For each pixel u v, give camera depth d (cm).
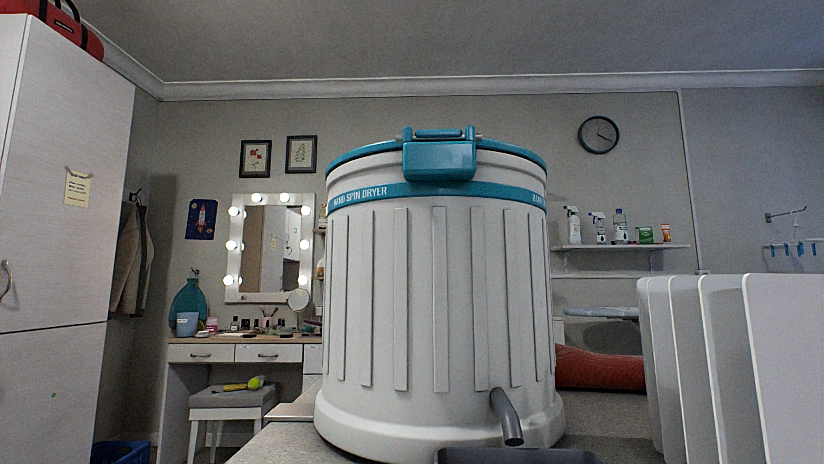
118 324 236.4
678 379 26.3
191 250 256.6
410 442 27.4
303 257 249.6
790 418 21.3
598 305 242.1
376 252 31.4
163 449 198.1
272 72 256.3
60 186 147.9
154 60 242.2
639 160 256.2
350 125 267.2
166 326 249.1
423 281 29.7
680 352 26.4
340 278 33.6
